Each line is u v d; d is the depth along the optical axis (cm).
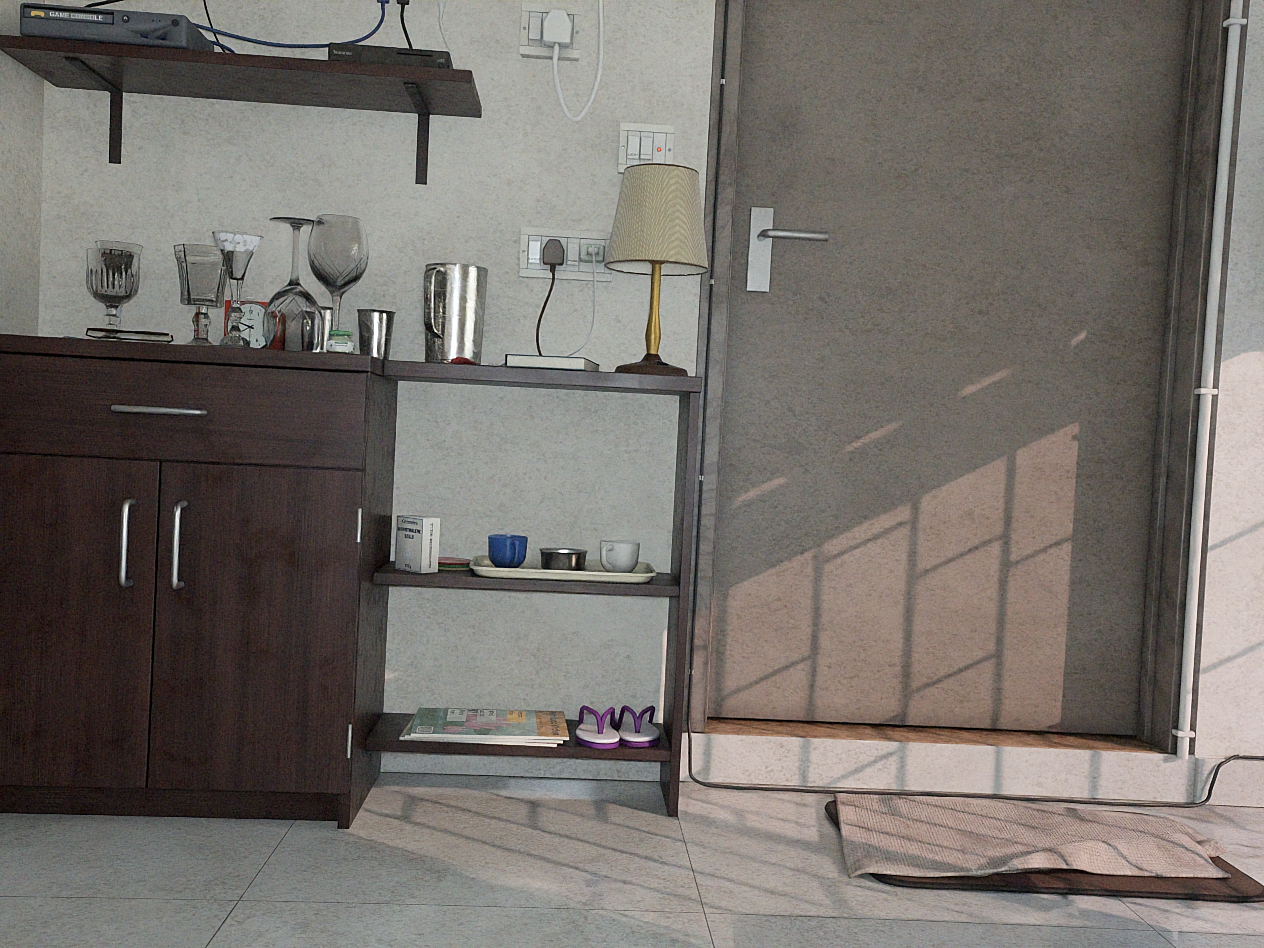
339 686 185.3
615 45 217.0
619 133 217.6
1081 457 234.2
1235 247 223.9
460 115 215.3
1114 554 235.3
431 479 218.4
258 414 183.2
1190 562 224.1
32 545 182.3
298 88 203.7
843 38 228.9
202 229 214.8
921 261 231.3
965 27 230.0
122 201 213.9
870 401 231.8
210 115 214.1
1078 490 234.4
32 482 182.0
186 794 190.1
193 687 184.2
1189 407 224.9
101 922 150.6
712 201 218.7
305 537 184.2
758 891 170.7
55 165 213.2
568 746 200.9
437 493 218.5
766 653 232.7
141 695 183.9
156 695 184.0
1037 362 233.1
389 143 215.8
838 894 171.2
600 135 217.5
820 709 233.6
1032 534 234.3
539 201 217.4
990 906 170.1
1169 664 227.7
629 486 220.2
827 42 228.8
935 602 233.9
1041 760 225.4
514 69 216.3
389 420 207.9
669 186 201.4
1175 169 233.0
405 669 219.5
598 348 218.9
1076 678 235.8
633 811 203.6
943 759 224.5
